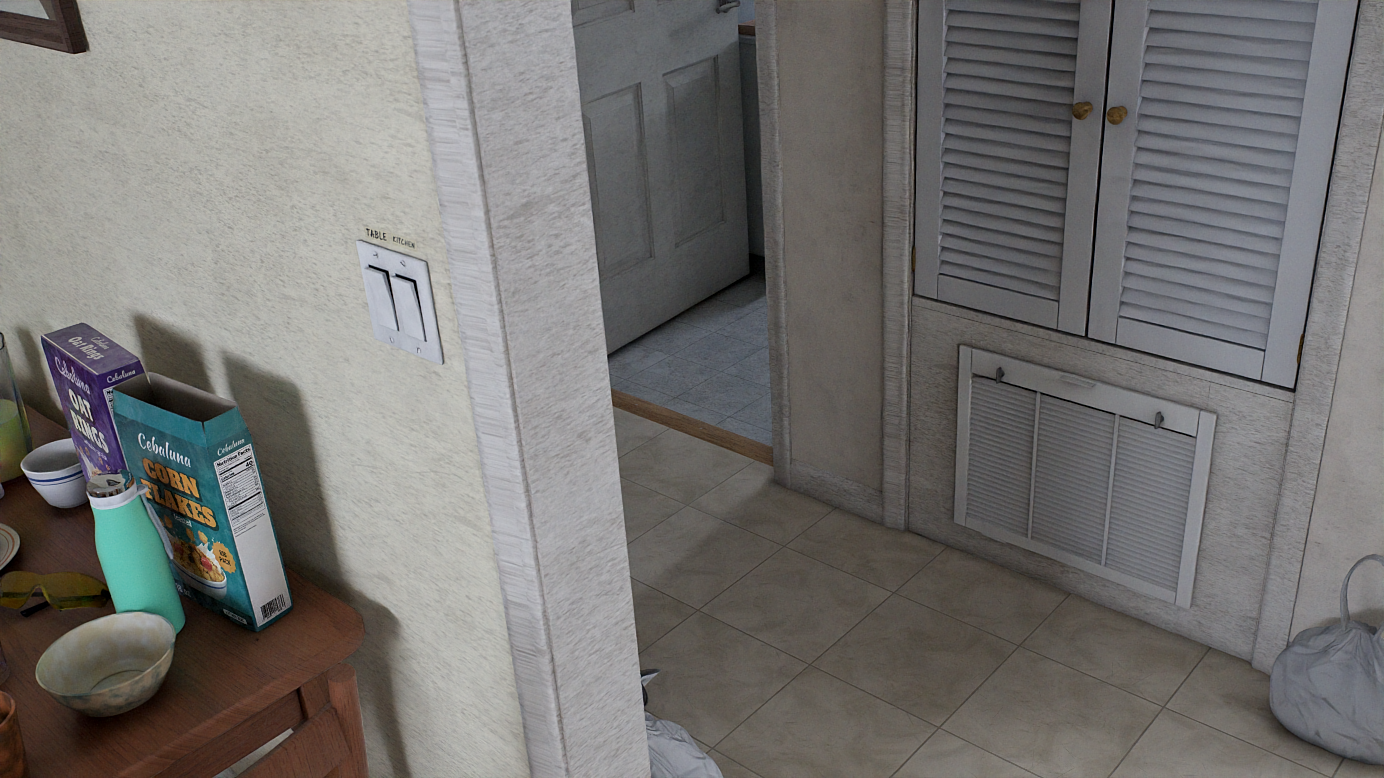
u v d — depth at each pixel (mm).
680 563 2965
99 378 1600
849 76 2642
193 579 1619
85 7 1553
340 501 1602
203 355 1712
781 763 2371
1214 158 2226
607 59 3654
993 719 2440
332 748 1233
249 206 1467
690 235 4179
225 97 1409
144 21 1467
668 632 2739
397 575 1574
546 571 1346
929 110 2552
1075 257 2459
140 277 1753
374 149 1252
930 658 2610
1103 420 2546
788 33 2704
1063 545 2726
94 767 1384
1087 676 2532
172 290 1699
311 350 1500
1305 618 2418
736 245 4385
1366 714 2219
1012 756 2351
